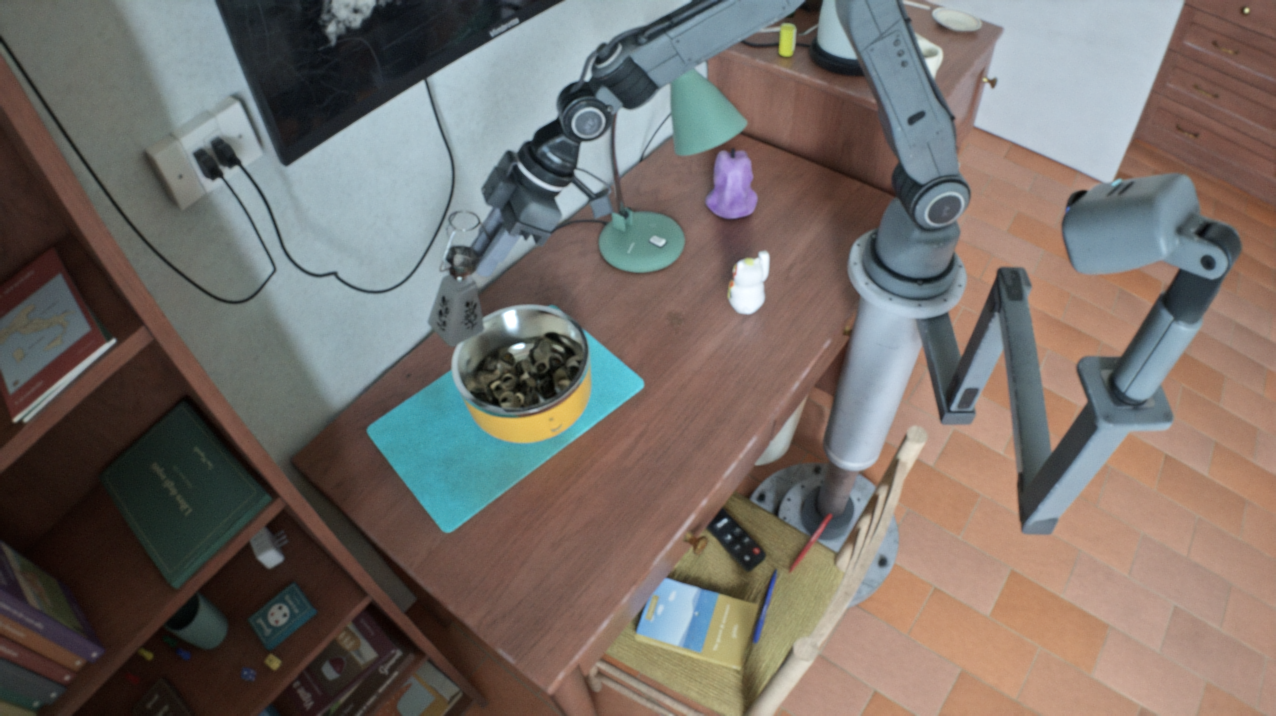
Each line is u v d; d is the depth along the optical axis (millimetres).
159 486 767
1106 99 2371
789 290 1248
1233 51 2234
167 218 758
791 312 1216
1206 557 1603
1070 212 394
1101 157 2532
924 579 1659
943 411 907
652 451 1057
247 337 933
